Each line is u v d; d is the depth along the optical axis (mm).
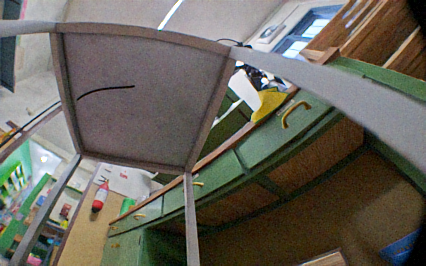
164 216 616
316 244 339
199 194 499
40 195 2704
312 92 91
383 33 258
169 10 1587
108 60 310
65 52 292
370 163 302
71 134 422
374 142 289
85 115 406
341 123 283
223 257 613
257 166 388
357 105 56
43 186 3122
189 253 292
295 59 110
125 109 392
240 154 461
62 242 841
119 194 1507
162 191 710
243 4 1471
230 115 1004
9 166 3045
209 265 640
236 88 1399
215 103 347
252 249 529
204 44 266
